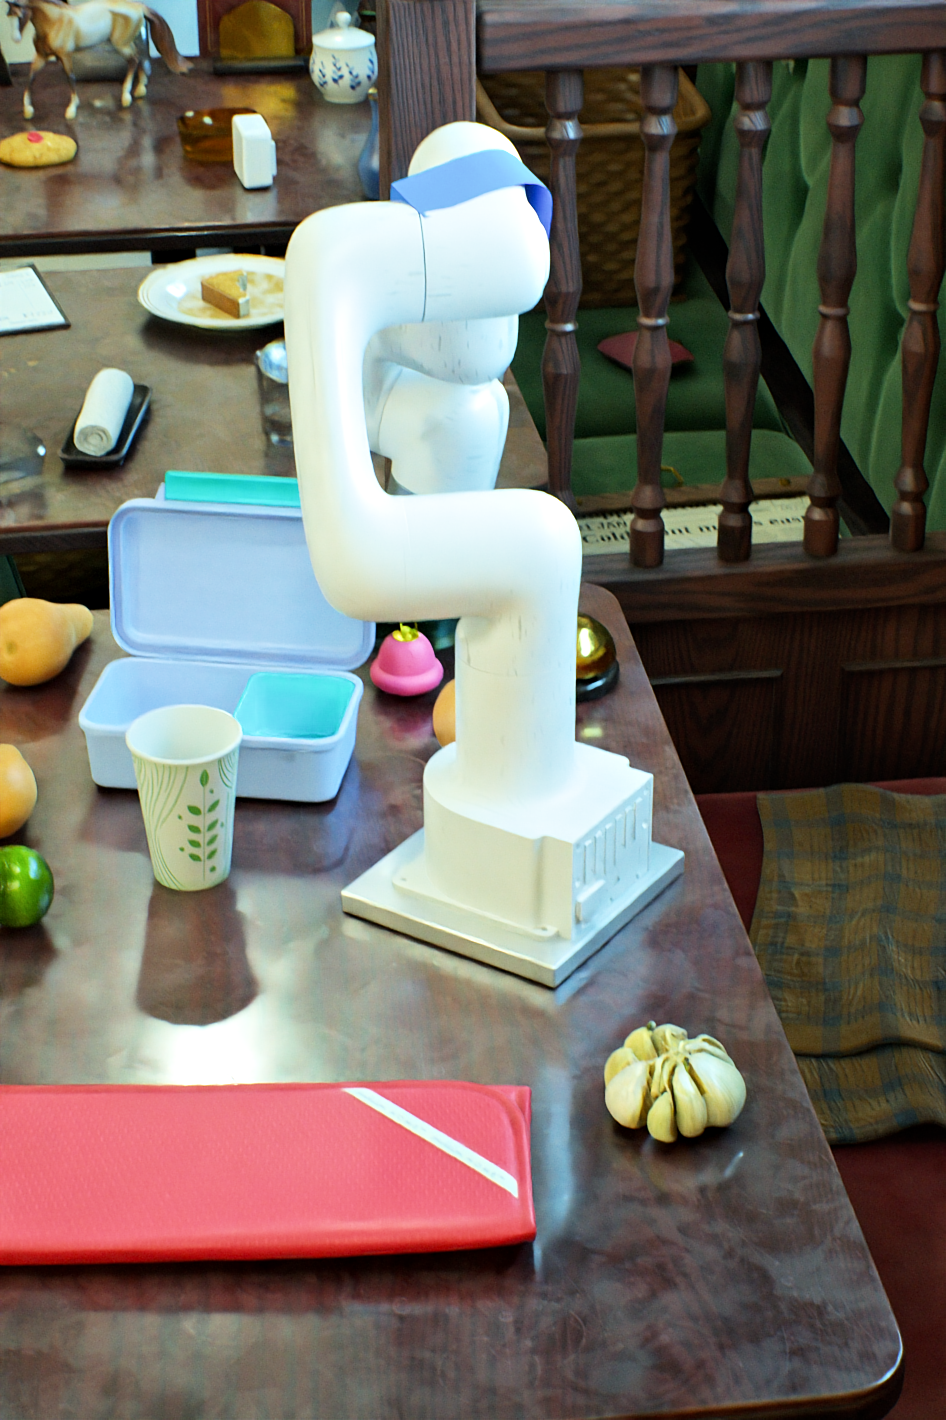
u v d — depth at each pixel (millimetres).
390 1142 1835
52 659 2369
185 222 3296
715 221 3795
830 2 2411
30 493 2706
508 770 2047
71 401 2881
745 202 2500
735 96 2464
